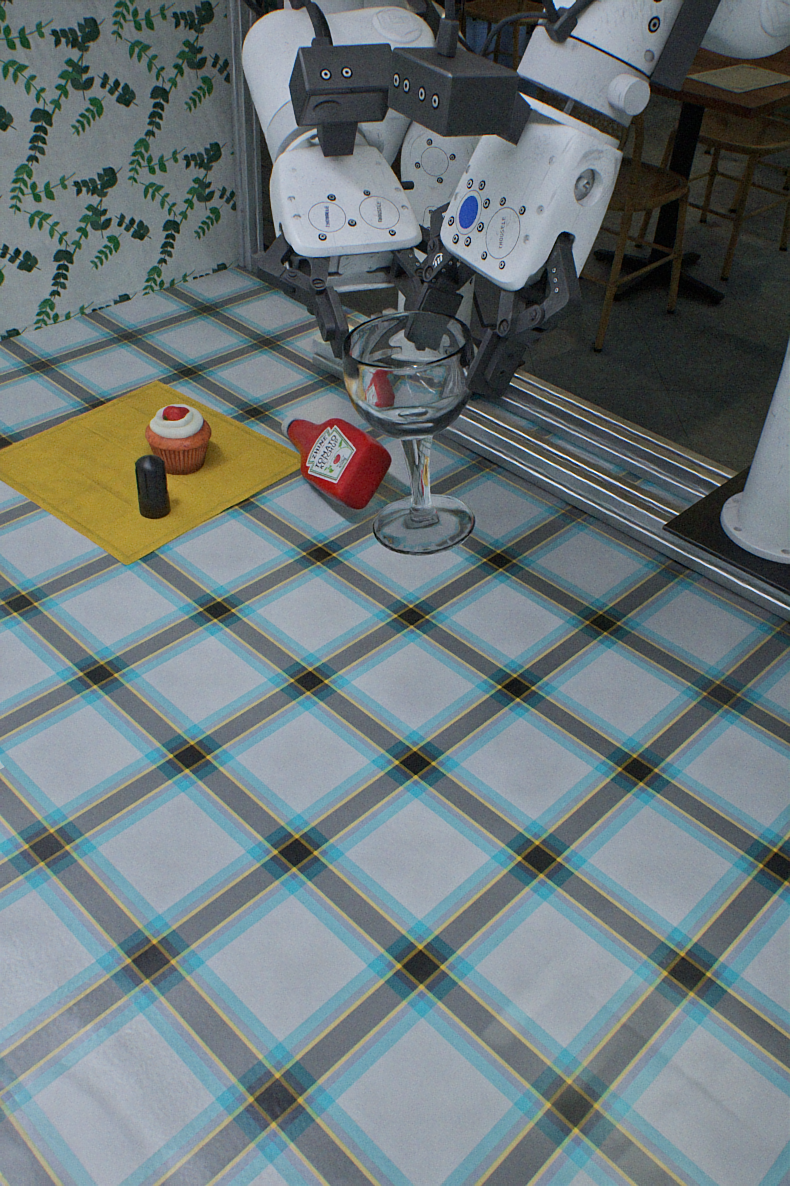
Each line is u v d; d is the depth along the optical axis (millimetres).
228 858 857
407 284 796
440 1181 680
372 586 1129
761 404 3305
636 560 1186
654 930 826
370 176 811
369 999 770
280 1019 756
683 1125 714
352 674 1025
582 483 1235
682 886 858
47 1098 707
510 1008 770
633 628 1097
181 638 1052
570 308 647
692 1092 731
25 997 760
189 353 1504
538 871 862
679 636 1091
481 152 689
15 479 1245
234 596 1105
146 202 1564
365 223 791
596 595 1135
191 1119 701
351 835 880
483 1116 711
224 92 1570
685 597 1140
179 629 1062
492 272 675
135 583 1113
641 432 1319
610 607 1121
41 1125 694
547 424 1384
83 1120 698
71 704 978
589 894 848
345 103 755
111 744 943
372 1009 765
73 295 1551
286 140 821
